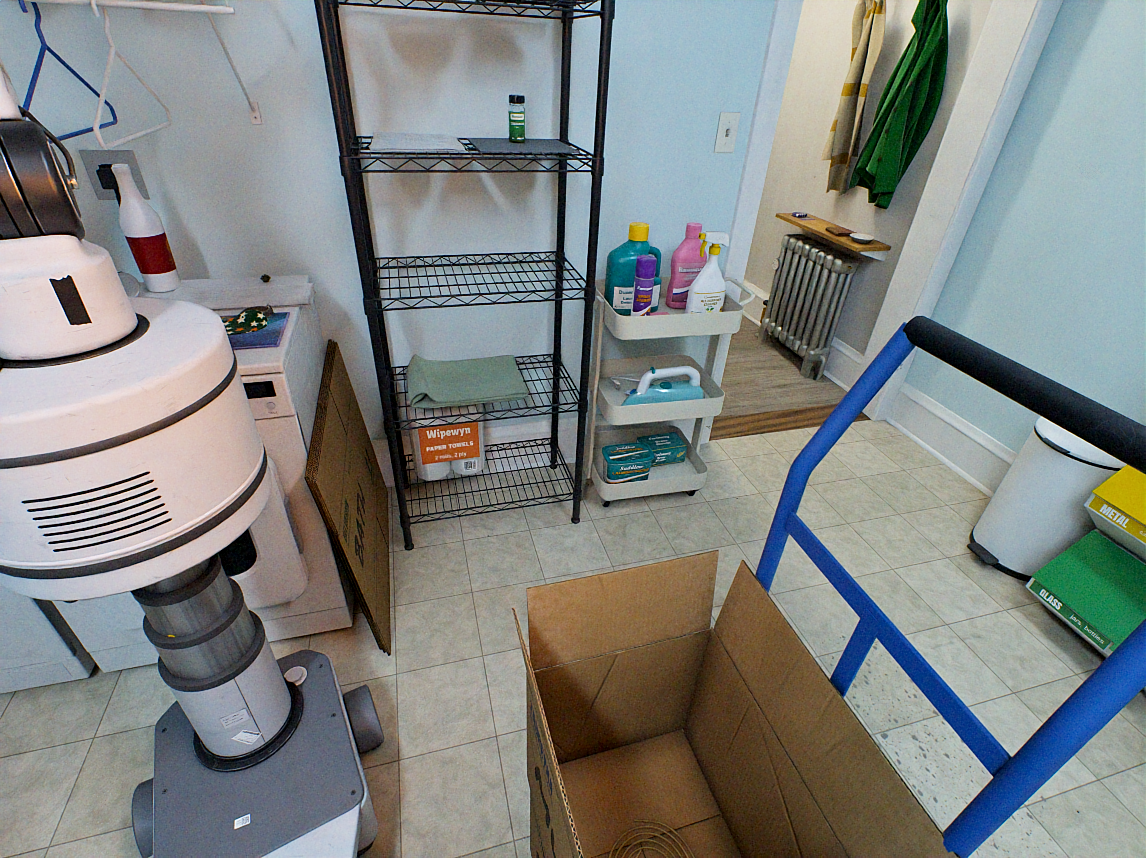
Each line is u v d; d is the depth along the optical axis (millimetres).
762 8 1622
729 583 1816
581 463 1875
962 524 2103
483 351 1973
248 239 1591
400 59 1461
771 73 1708
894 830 592
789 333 3115
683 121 1733
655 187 1821
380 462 2081
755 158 1838
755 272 3635
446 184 1651
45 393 593
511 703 1450
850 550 1964
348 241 1664
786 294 3106
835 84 2808
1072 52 1831
